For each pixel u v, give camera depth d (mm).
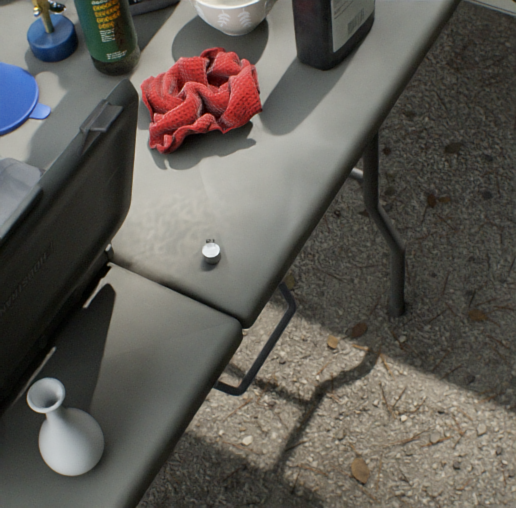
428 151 2228
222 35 1409
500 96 2296
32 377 1157
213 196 1269
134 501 1093
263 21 1417
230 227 1243
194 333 1170
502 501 1818
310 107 1330
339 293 2065
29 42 1398
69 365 1162
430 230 2124
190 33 1416
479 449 1872
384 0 1420
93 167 978
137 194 1279
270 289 1214
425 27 1389
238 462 1895
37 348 1161
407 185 2190
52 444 1042
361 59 1367
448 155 2222
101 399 1136
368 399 1940
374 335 2009
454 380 1947
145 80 1346
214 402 1962
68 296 1115
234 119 1281
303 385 1966
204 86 1309
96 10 1284
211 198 1267
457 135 2249
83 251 1093
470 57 2363
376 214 1804
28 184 1222
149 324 1181
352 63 1364
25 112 1352
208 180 1282
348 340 2008
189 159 1302
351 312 2040
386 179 2202
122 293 1206
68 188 931
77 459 1053
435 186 2182
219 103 1295
